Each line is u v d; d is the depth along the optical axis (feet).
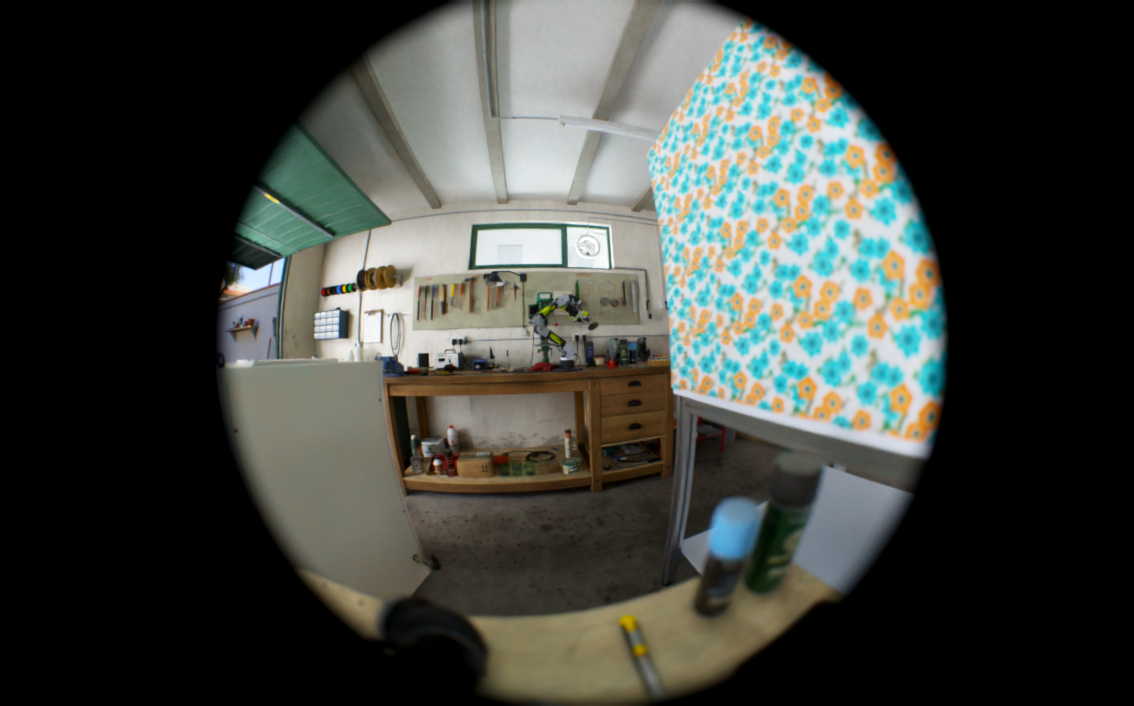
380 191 5.029
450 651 0.359
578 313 5.508
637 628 0.537
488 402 6.878
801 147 0.750
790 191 0.959
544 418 7.194
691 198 1.933
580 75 2.817
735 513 0.595
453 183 5.723
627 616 0.607
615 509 4.520
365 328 6.006
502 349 7.006
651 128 4.192
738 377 1.584
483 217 6.940
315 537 0.956
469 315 6.737
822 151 0.642
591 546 3.409
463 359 6.559
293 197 2.221
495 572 2.667
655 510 4.324
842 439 0.770
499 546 3.306
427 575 2.260
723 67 0.989
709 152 1.543
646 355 6.624
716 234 1.694
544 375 4.965
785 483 0.601
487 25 1.443
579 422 7.102
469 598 2.047
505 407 6.975
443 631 0.320
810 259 0.944
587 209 7.626
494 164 5.097
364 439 2.010
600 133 4.310
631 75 2.772
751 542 0.522
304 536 0.842
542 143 4.721
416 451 5.172
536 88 3.066
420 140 3.745
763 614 0.429
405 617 0.339
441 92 2.648
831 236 0.762
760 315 1.353
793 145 0.796
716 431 6.589
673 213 2.280
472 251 7.020
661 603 0.665
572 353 5.363
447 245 6.702
